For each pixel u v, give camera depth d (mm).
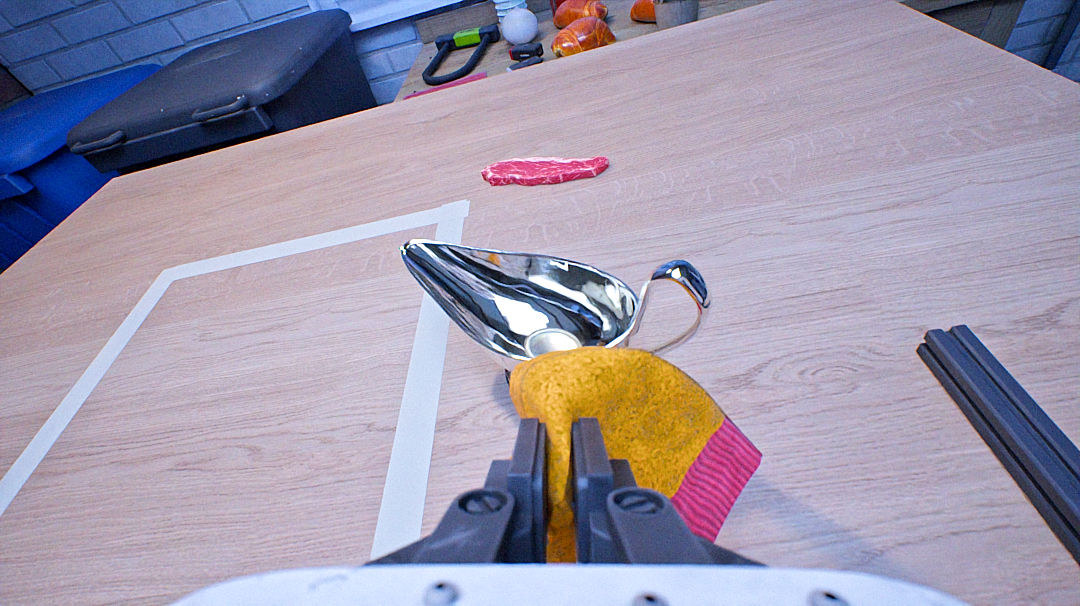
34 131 994
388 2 1320
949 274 296
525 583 53
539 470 98
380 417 326
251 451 332
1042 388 237
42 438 396
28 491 357
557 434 123
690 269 182
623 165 473
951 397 243
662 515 81
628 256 378
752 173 414
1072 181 324
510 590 52
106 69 1406
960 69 448
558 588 52
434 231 472
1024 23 1330
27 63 1392
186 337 448
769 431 255
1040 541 197
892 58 491
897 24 540
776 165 414
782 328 298
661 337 315
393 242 476
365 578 55
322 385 360
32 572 306
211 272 523
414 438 307
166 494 324
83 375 445
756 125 465
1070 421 224
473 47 1196
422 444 302
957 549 202
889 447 235
